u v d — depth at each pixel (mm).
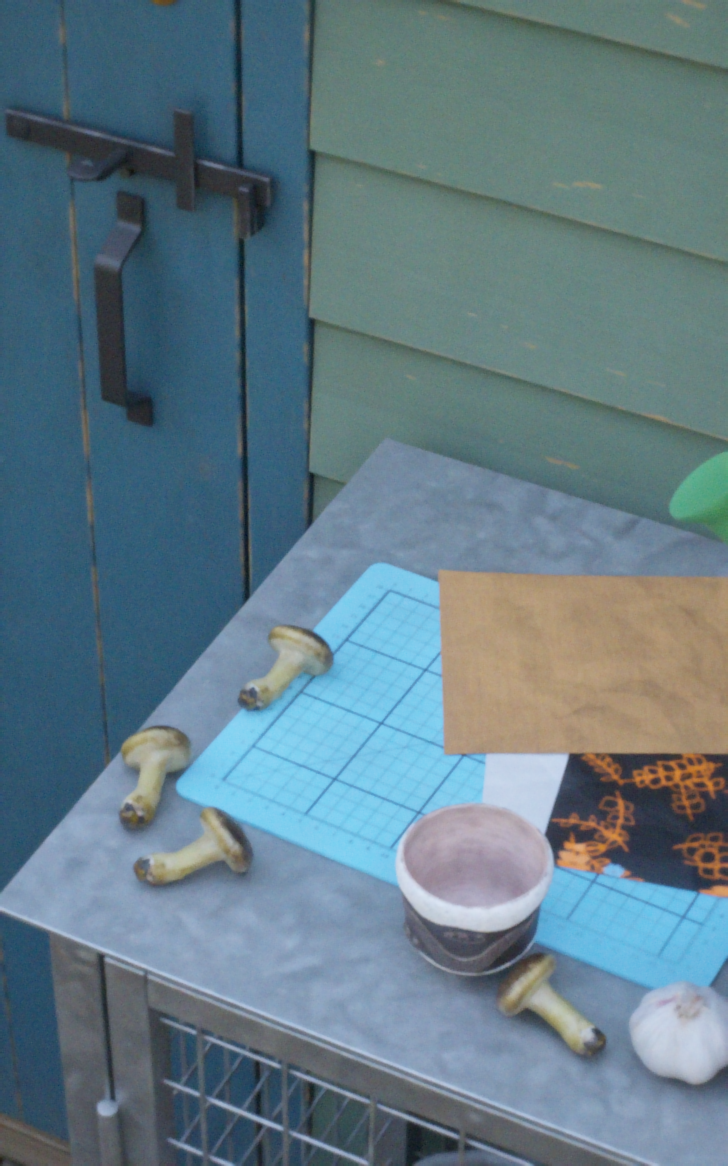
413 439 1664
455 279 1576
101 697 1944
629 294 1526
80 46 1597
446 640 1475
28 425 1811
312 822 1365
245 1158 1697
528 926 1260
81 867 1341
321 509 1739
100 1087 1417
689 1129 1217
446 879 1310
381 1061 1248
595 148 1476
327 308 1630
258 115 1566
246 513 1773
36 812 2060
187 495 1780
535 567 1533
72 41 1598
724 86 1419
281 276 1631
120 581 1861
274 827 1362
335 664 1460
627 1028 1265
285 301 1641
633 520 1569
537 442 1621
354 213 1583
